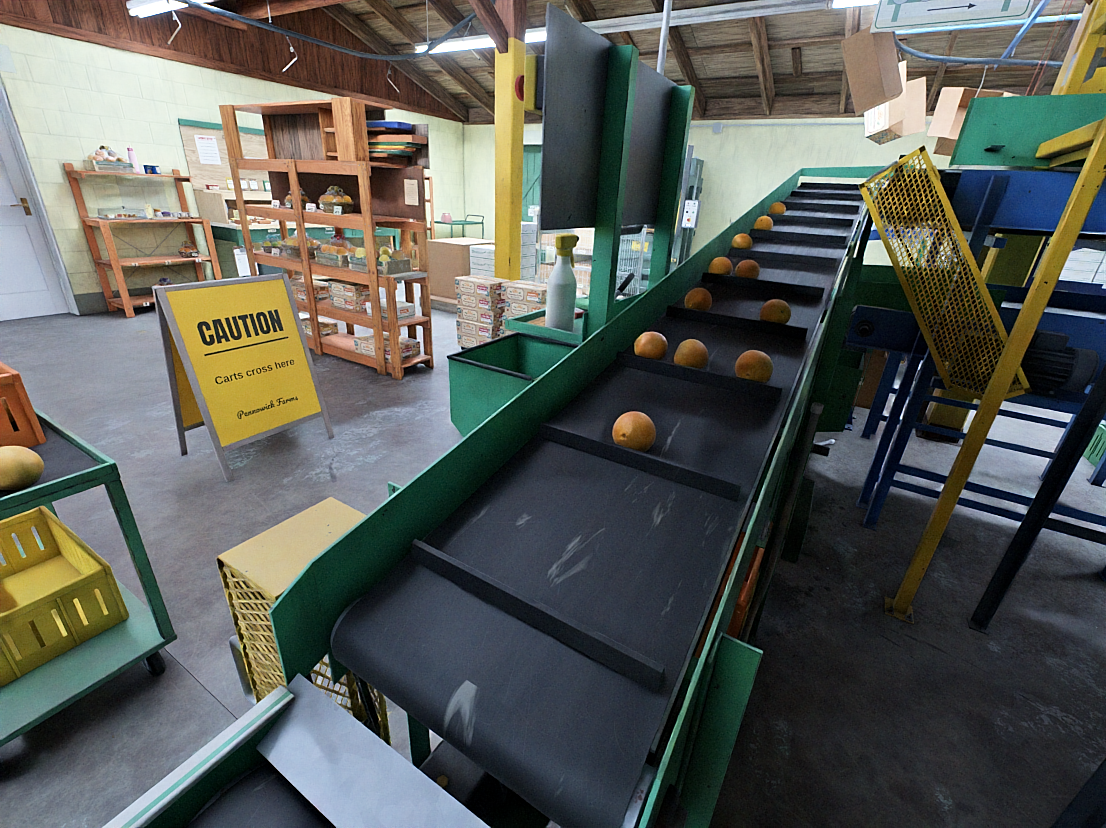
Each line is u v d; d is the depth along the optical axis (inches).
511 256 181.77
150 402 125.30
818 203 95.27
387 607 24.10
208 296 90.57
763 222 79.30
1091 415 58.15
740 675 19.47
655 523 28.05
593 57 35.42
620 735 18.88
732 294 58.50
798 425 54.21
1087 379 70.25
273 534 25.13
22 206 179.07
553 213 36.04
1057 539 91.69
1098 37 60.91
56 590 51.07
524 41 159.17
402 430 118.37
